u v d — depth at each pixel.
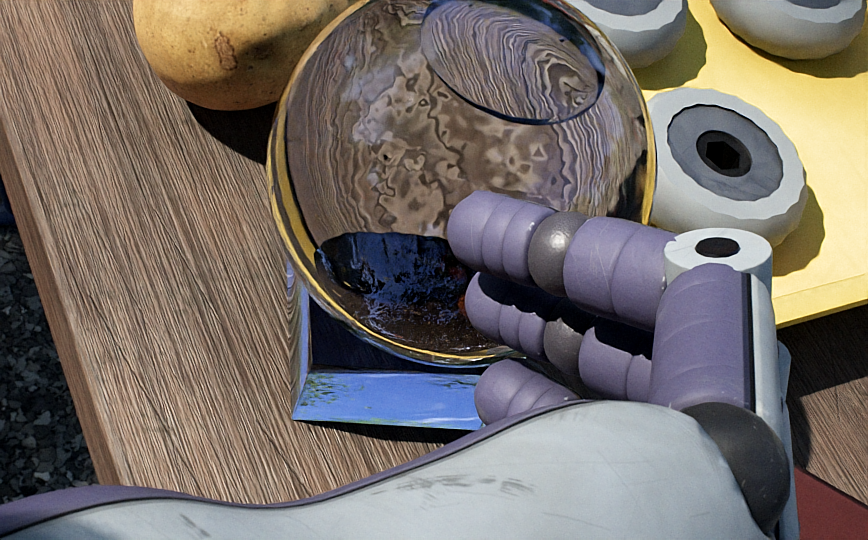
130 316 0.378
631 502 0.146
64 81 0.422
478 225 0.234
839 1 0.522
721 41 0.520
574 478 0.146
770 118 0.501
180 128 0.424
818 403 0.429
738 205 0.437
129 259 0.389
